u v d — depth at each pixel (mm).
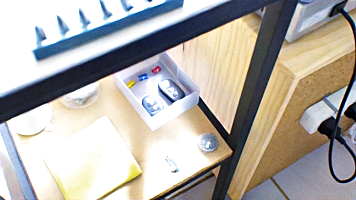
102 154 676
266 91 610
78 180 647
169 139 701
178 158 679
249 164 804
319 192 1032
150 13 274
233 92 719
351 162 1085
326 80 621
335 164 1081
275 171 975
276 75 564
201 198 1020
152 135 706
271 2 380
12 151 702
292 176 1058
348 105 696
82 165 664
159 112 715
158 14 279
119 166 660
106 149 680
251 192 1031
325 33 563
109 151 676
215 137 705
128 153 674
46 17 261
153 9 273
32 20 259
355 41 537
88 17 255
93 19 260
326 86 647
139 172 656
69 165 662
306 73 532
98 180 648
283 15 406
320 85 624
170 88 746
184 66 891
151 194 640
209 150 687
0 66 252
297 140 841
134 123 721
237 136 646
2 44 264
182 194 1026
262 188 1038
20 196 808
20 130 700
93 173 655
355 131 1017
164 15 282
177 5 283
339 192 1033
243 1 309
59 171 654
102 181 646
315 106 684
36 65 253
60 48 256
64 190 635
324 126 677
